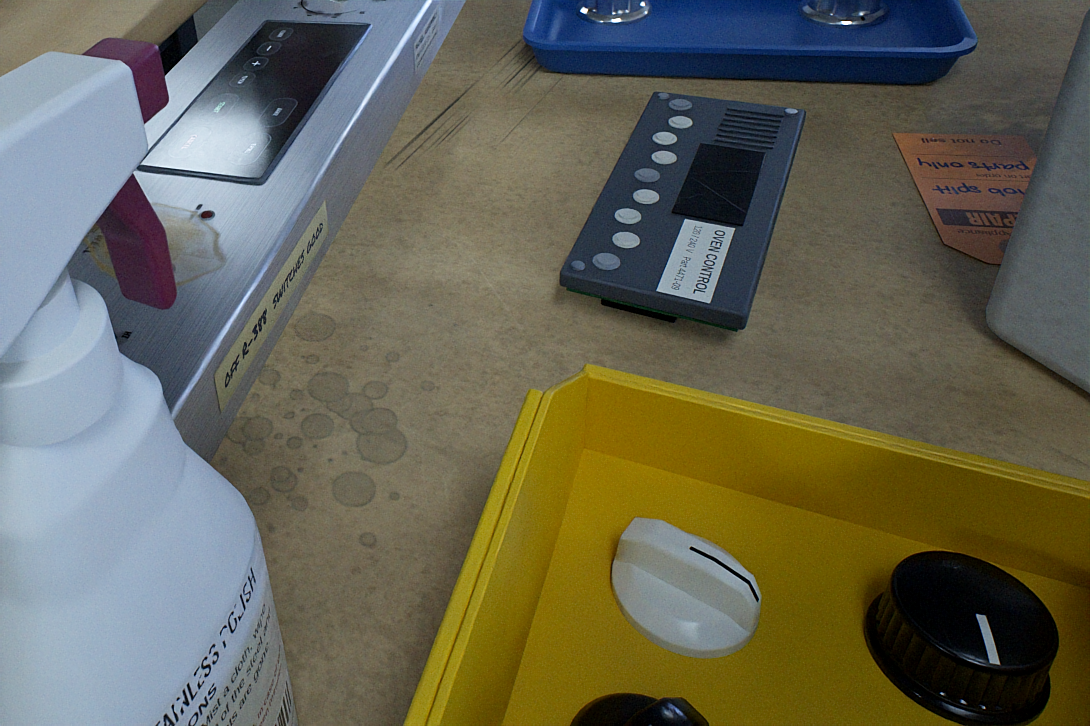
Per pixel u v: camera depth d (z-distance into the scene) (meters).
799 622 0.325
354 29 0.681
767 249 0.454
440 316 0.491
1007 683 0.281
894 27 0.643
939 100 0.571
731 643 0.317
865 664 0.310
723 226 0.465
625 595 0.337
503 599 0.282
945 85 0.583
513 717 0.315
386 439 0.430
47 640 0.217
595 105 0.635
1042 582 0.321
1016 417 0.382
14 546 0.207
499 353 0.462
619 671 0.322
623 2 0.714
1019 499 0.313
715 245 0.455
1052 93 0.557
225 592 0.250
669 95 0.574
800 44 0.646
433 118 0.658
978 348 0.414
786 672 0.312
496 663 0.287
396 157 0.624
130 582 0.225
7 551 0.209
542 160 0.592
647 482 0.381
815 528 0.352
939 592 0.296
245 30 0.718
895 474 0.331
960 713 0.290
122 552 0.223
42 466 0.205
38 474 0.204
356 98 0.599
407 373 0.461
